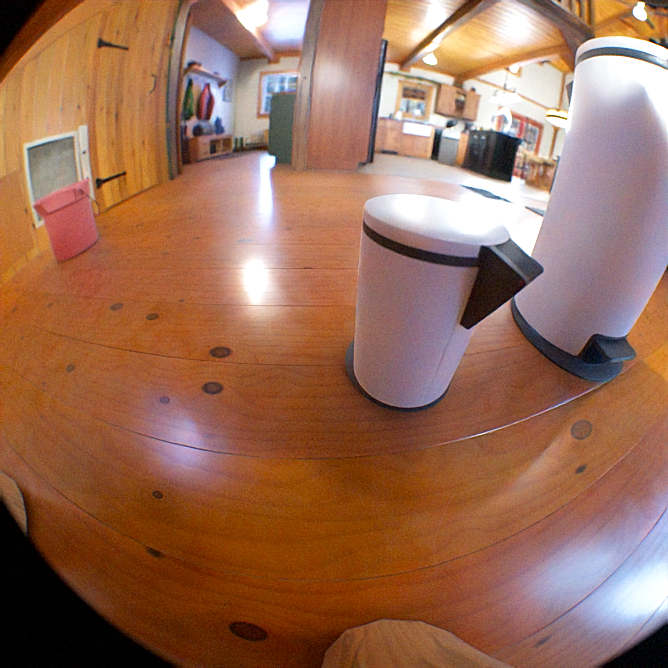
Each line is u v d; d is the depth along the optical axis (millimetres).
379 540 177
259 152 4566
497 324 549
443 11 2228
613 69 218
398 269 233
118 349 299
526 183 5486
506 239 232
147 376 284
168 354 338
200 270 584
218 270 598
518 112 6079
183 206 1077
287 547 151
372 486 239
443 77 5327
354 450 280
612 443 263
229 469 216
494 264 210
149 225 825
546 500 207
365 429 310
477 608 89
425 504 221
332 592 111
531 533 169
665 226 259
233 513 167
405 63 4748
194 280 541
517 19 1907
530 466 259
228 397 308
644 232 285
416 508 216
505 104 5910
